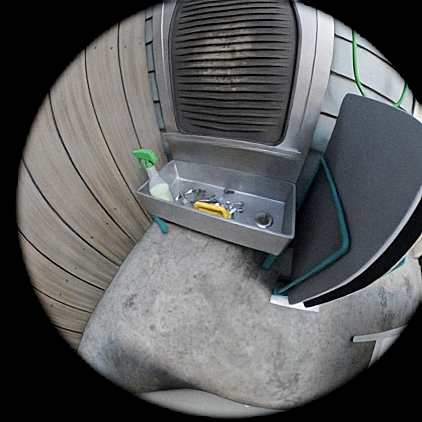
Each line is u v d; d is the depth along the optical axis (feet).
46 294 0.599
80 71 0.573
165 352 1.259
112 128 1.371
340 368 0.876
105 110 1.171
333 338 1.302
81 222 1.260
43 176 0.680
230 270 2.173
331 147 1.282
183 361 1.203
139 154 1.433
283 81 1.090
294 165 1.791
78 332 0.916
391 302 1.377
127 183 1.887
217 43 0.950
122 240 1.995
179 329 1.524
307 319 1.591
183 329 1.530
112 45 0.692
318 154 1.681
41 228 0.700
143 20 0.706
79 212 1.218
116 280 1.895
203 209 1.994
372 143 0.582
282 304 1.776
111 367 0.808
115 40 0.666
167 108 1.754
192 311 1.719
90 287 1.374
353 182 0.805
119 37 0.672
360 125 0.703
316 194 1.618
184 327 1.551
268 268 2.192
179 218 1.846
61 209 0.969
